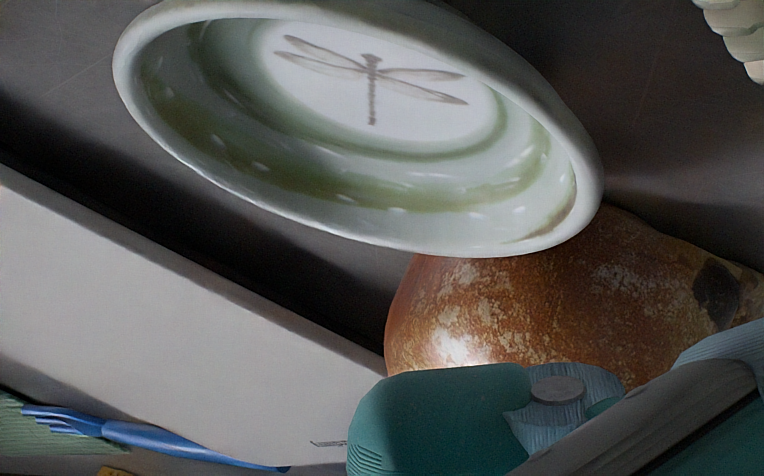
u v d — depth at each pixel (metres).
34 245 0.421
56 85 0.362
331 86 0.305
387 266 0.412
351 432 0.167
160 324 0.457
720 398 0.117
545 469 0.114
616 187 0.331
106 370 0.527
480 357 0.333
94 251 0.411
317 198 0.333
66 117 0.378
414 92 0.298
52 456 0.810
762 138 0.294
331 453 0.546
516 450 0.160
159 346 0.479
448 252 0.328
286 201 0.333
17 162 0.399
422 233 0.330
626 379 0.324
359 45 0.287
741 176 0.311
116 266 0.417
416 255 0.375
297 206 0.333
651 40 0.273
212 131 0.321
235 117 0.321
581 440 0.117
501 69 0.254
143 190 0.410
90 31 0.331
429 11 0.258
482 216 0.322
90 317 0.471
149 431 0.649
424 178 0.326
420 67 0.288
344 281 0.432
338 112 0.315
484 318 0.332
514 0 0.274
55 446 0.759
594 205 0.287
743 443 0.116
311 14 0.250
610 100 0.297
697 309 0.330
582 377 0.166
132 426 0.656
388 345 0.365
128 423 0.658
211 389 0.510
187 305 0.432
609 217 0.332
